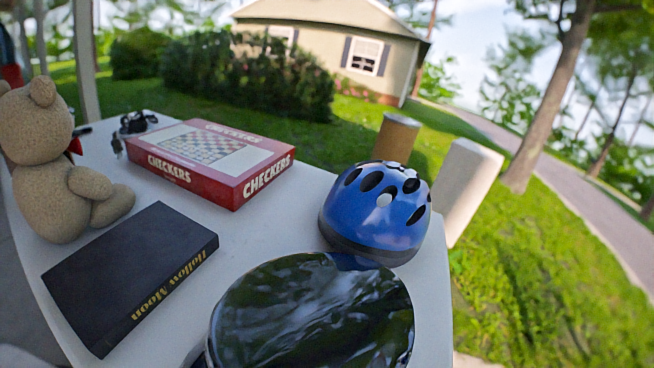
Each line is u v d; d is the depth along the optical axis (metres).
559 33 2.173
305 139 2.826
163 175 0.429
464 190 1.364
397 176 0.329
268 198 0.451
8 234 0.752
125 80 5.154
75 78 5.501
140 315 0.193
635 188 11.595
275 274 0.212
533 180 3.984
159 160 0.413
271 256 0.326
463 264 1.362
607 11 1.395
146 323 0.196
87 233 0.266
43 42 1.366
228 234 0.346
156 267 0.233
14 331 0.435
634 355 0.640
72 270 0.188
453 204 1.442
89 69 1.016
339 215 0.310
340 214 0.309
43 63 1.470
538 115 2.547
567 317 1.001
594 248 1.923
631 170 9.905
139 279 0.213
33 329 0.493
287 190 0.489
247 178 0.399
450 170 1.406
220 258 0.302
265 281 0.197
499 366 0.789
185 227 0.301
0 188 0.978
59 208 0.194
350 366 0.148
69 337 0.147
